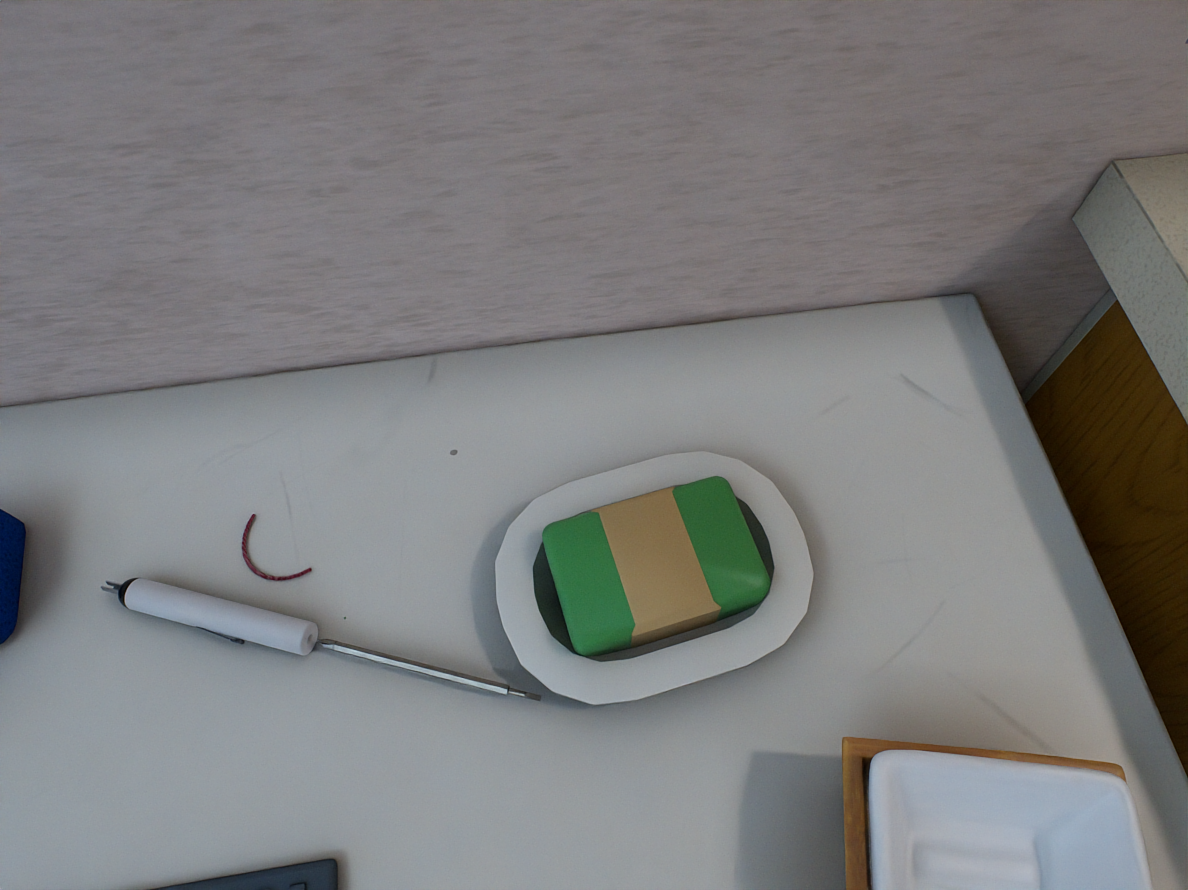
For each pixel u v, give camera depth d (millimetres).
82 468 366
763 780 289
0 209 284
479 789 292
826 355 378
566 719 303
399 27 242
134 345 362
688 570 297
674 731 299
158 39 236
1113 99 297
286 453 365
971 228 355
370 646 320
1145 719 293
